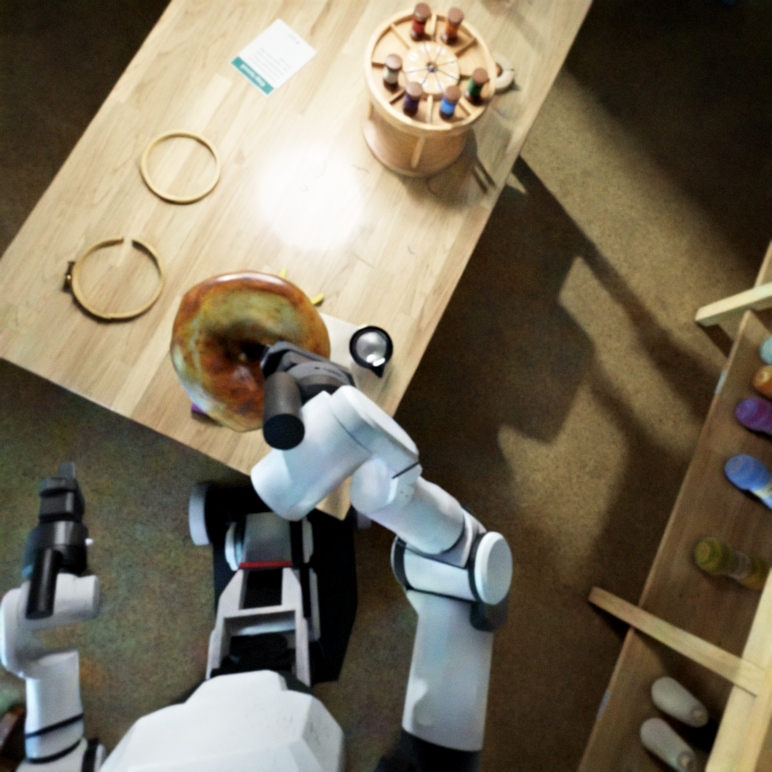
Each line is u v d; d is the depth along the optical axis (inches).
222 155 38.13
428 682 20.77
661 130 82.77
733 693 46.15
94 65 72.70
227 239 37.36
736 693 45.89
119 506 65.62
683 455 75.97
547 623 70.34
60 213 36.15
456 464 71.64
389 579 68.53
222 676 27.04
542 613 70.43
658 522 74.15
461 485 71.35
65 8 73.26
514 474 72.47
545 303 76.42
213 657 33.22
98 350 35.26
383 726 66.07
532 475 72.77
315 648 59.25
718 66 85.74
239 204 37.81
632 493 74.24
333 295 37.79
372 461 19.70
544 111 80.60
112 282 35.97
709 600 63.73
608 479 74.07
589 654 70.49
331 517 60.49
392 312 38.17
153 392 35.35
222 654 34.29
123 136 37.41
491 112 41.33
